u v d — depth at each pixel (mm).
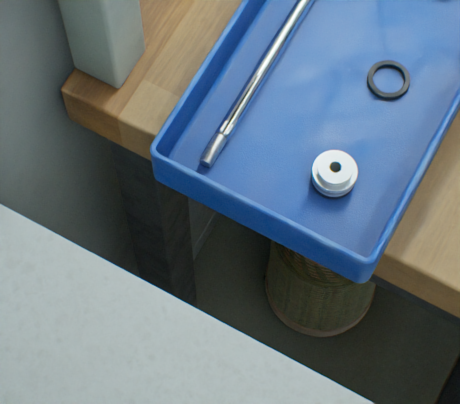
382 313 1675
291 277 1495
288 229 744
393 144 803
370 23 841
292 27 828
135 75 830
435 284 778
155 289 746
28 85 796
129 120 816
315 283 1463
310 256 766
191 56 836
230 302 1682
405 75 819
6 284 748
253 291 1689
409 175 793
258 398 718
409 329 1666
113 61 787
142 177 924
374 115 812
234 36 813
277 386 721
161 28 845
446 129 777
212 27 846
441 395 1421
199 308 1679
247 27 835
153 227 1025
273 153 800
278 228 752
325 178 769
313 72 825
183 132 804
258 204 742
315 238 734
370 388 1632
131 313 740
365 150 801
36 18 756
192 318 738
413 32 838
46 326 736
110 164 1055
